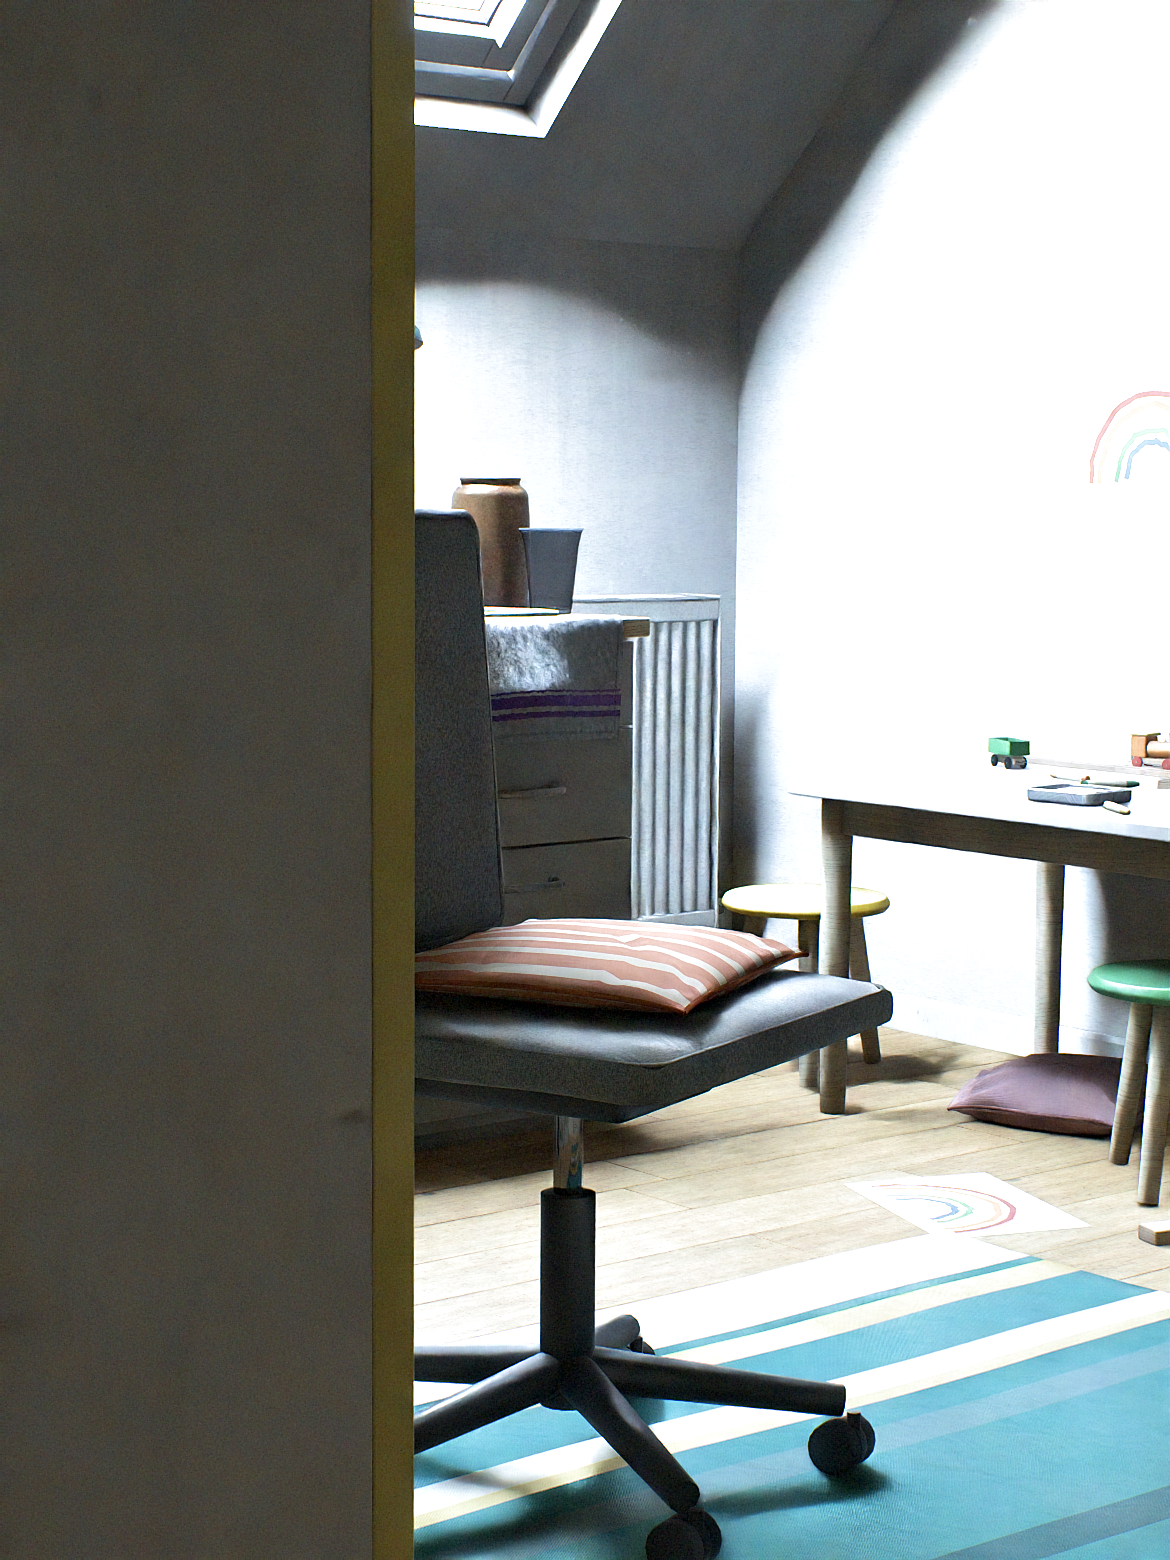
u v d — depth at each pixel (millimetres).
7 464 837
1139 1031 3905
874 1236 3573
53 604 850
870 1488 2652
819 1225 3624
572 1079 2362
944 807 3978
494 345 4825
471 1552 2486
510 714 3931
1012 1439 2793
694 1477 2676
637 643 4915
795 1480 2673
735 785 5248
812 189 4998
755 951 2635
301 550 903
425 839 2770
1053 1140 4108
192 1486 907
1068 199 4548
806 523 5060
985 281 4696
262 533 894
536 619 3989
